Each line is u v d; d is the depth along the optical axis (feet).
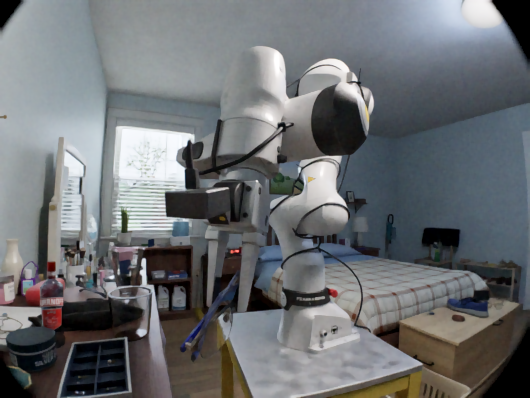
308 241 2.390
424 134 13.236
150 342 1.554
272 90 1.051
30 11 2.415
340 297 5.467
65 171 3.731
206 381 5.327
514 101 8.729
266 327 2.482
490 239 10.094
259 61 1.066
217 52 6.991
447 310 5.276
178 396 4.769
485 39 5.587
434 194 12.665
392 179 14.656
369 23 5.658
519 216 9.042
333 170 2.326
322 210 1.976
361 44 6.475
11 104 2.451
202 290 10.074
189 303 9.092
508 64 6.415
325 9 5.313
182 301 8.941
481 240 10.450
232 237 10.693
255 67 1.054
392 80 8.242
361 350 1.994
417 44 6.260
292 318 2.134
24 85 2.706
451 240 11.425
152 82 8.606
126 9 5.208
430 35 5.841
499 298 9.088
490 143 10.197
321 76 1.668
